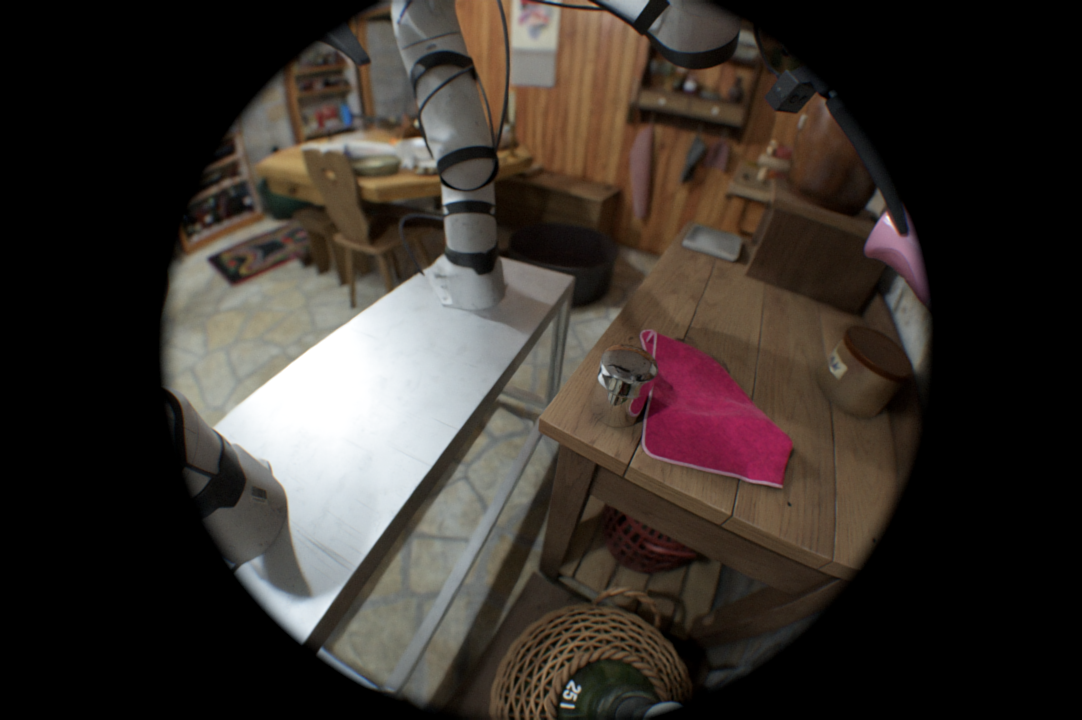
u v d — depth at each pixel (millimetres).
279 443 492
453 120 518
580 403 476
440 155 528
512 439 1337
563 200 2472
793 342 620
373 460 489
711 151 2038
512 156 1782
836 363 494
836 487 390
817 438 449
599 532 946
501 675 480
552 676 431
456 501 1134
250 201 2747
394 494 453
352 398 574
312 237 2033
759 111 1825
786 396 509
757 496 381
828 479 398
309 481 453
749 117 1873
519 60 2354
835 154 597
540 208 2608
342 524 414
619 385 396
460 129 518
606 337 593
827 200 664
